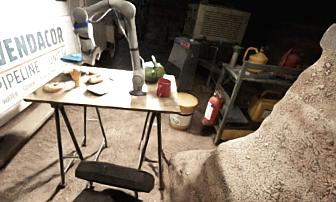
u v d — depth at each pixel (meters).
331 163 0.590
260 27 4.484
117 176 0.916
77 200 0.911
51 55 1.439
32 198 1.157
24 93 1.174
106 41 2.904
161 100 0.992
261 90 3.483
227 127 1.774
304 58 3.036
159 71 1.139
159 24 5.931
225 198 0.964
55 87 0.899
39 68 1.304
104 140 1.600
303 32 3.122
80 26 0.800
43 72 1.355
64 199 1.181
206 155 1.325
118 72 1.195
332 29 0.670
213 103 1.683
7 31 0.989
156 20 5.875
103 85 1.050
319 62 0.721
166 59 4.524
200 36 3.260
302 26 3.131
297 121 0.747
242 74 1.450
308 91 0.730
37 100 0.827
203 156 1.344
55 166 1.388
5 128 1.662
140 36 6.303
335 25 0.666
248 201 0.847
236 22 3.155
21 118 1.816
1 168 1.307
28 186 1.221
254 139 0.985
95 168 0.929
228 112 1.656
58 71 1.567
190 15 3.804
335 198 0.561
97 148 1.613
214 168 1.147
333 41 0.660
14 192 1.172
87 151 1.566
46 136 1.649
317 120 0.659
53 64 1.479
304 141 0.694
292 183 0.718
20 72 1.122
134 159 1.564
